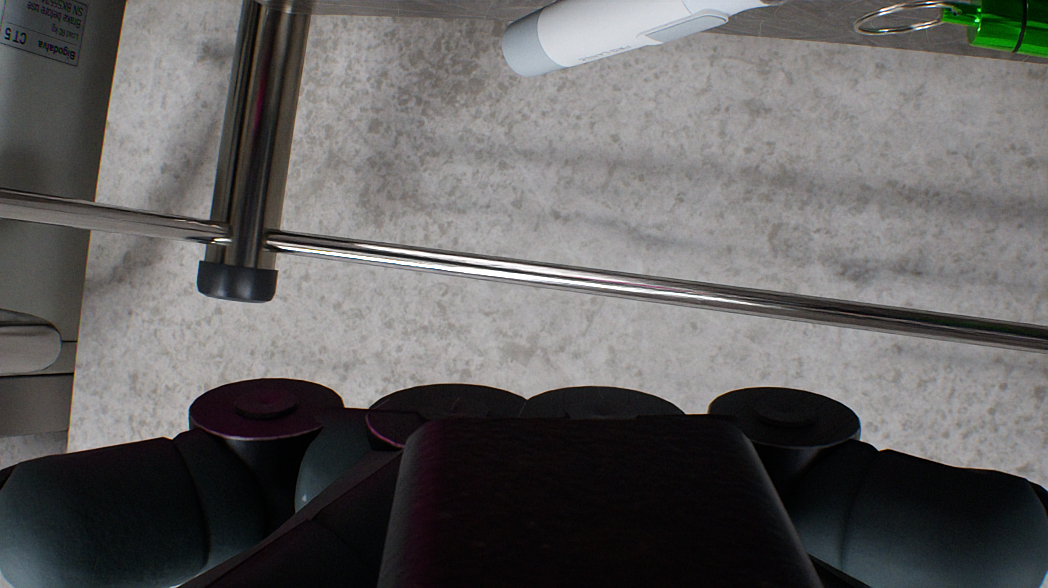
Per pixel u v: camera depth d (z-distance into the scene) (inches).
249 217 14.20
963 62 14.21
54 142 23.86
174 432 18.03
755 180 15.10
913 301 14.33
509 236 16.24
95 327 18.68
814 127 14.86
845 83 14.74
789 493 4.10
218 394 4.41
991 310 13.98
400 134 16.89
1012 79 13.98
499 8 12.73
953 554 3.68
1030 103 13.89
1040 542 3.67
